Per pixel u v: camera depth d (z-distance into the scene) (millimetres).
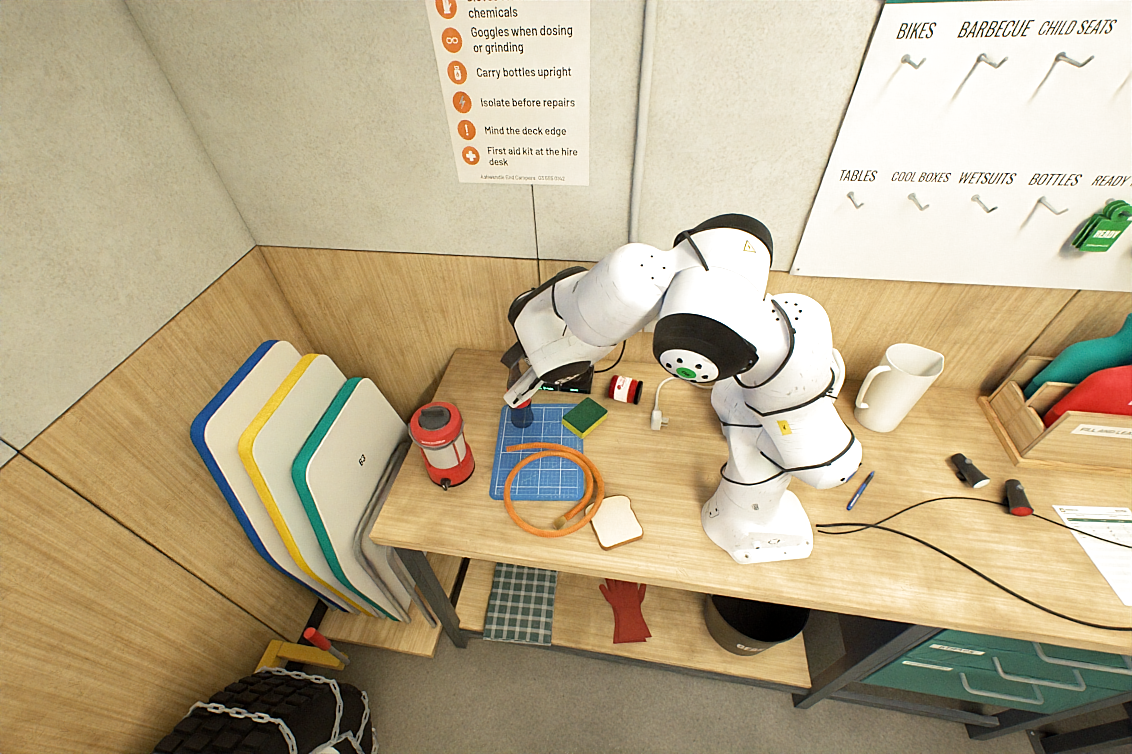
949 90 825
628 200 1069
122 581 1057
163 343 1100
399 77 968
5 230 809
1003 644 977
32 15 818
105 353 980
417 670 1689
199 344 1192
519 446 1192
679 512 1066
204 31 968
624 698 1601
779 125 916
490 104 974
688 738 1518
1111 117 814
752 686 1607
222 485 1183
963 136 869
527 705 1600
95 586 1003
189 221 1135
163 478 1130
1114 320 1079
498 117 989
